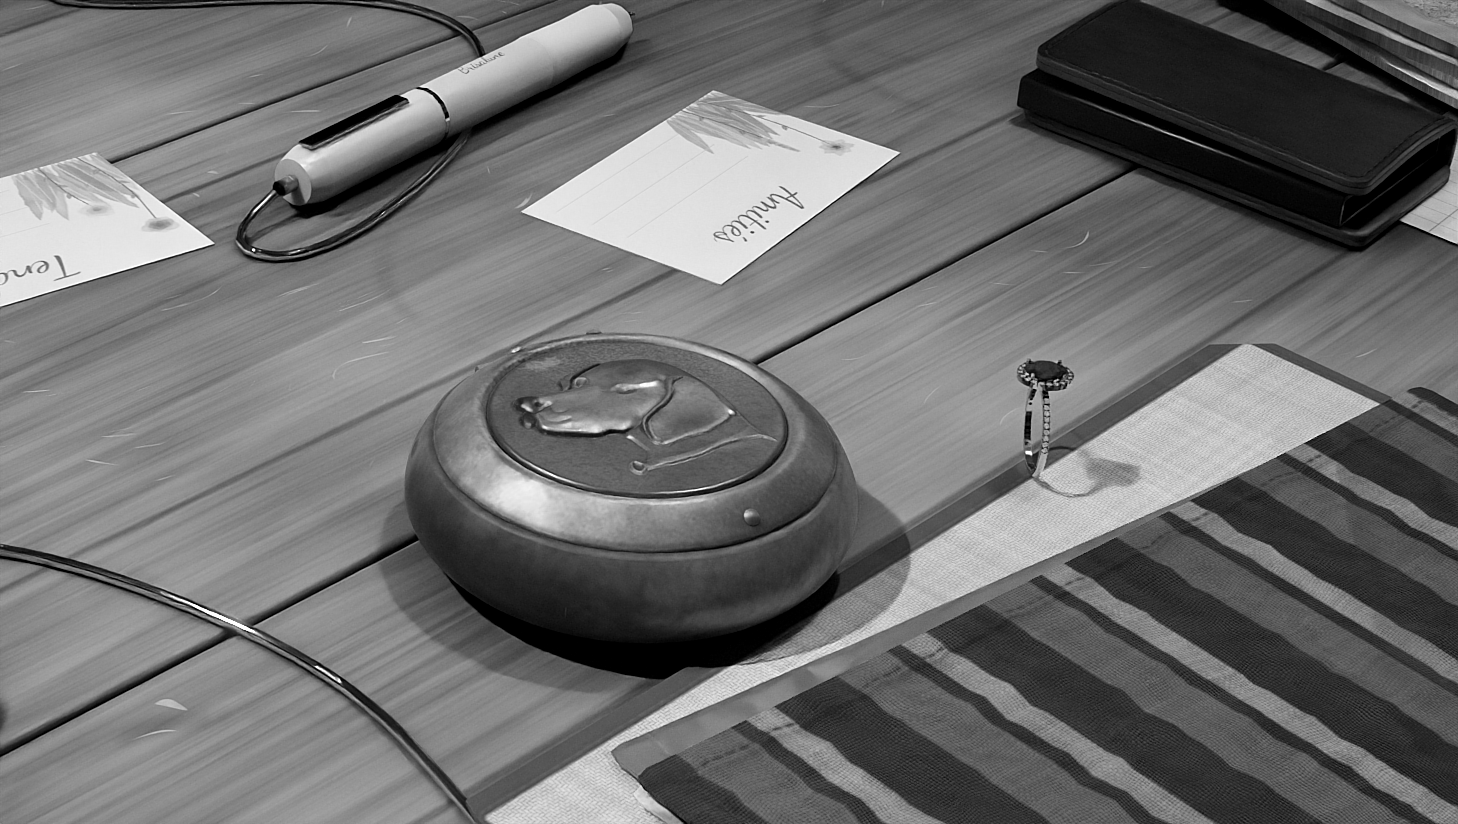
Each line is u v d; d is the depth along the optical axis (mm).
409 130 701
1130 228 716
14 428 590
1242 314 683
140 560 554
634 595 529
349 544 566
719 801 498
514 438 549
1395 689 544
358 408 609
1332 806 511
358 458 593
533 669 537
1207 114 733
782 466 548
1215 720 531
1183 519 590
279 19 777
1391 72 809
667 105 751
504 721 522
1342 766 522
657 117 745
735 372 577
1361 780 518
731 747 511
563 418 553
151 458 585
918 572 570
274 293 648
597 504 532
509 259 672
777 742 514
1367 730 532
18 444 585
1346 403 644
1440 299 700
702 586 531
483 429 550
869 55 791
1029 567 572
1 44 749
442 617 548
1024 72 792
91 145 703
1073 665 542
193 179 692
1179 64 755
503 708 525
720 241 688
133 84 734
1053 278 689
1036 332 665
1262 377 651
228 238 668
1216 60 759
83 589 544
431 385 620
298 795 498
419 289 656
